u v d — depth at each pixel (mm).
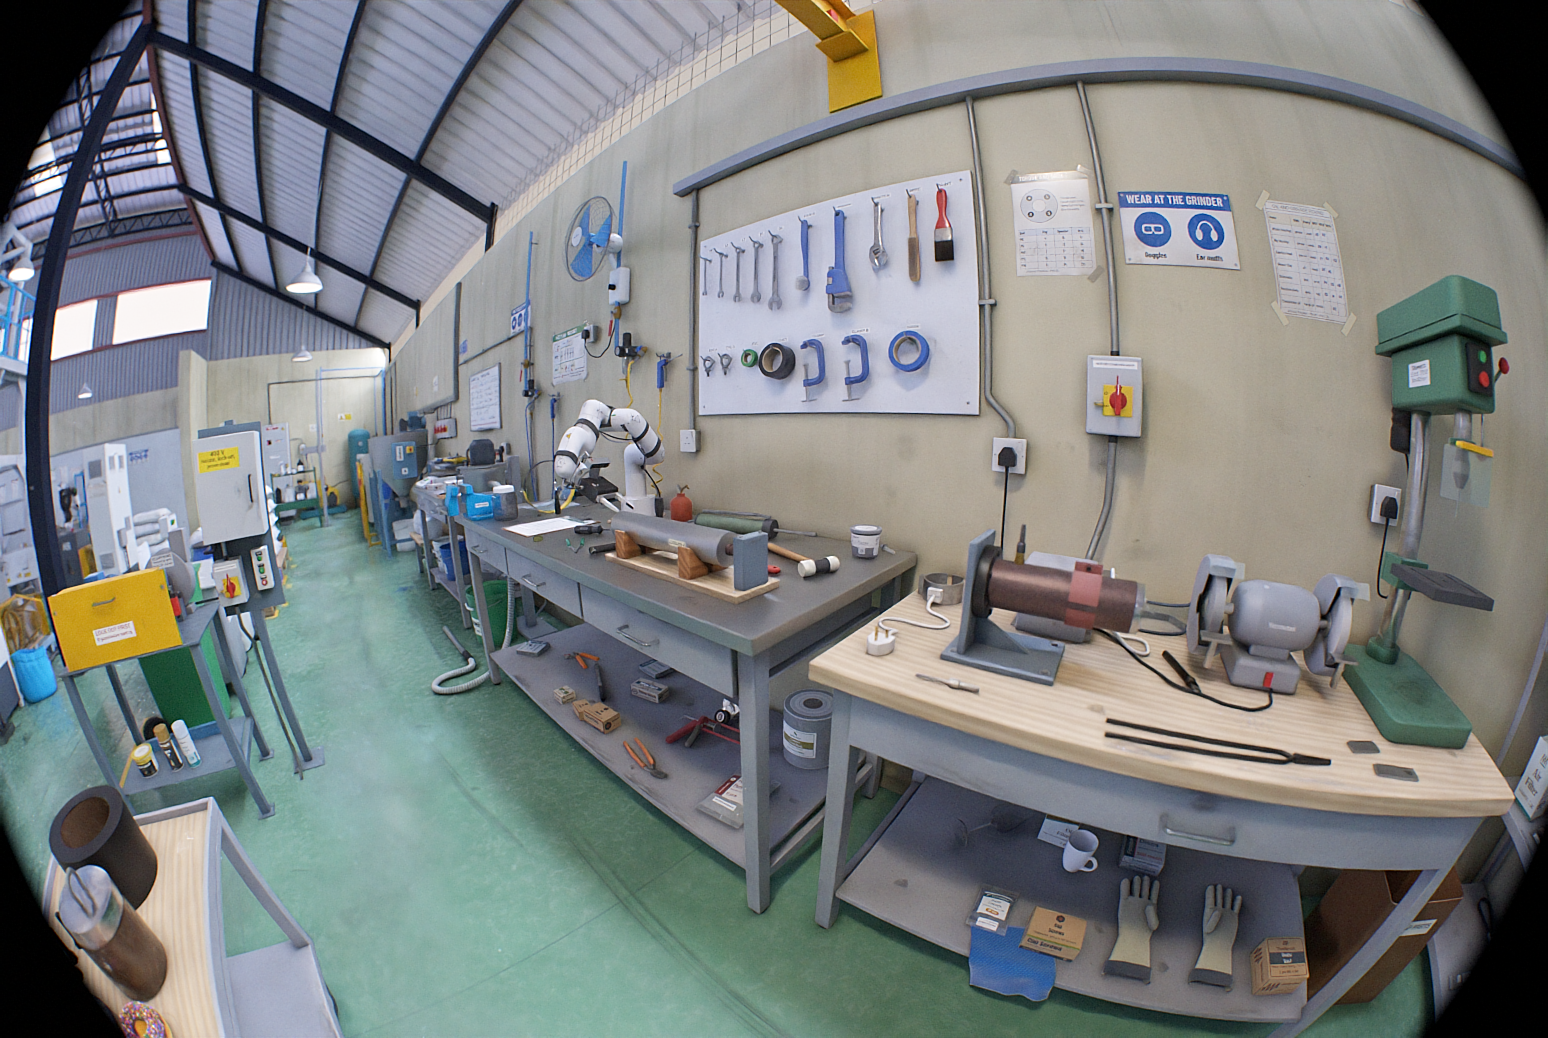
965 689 716
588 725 1623
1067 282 974
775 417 1620
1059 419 1059
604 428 1602
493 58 1760
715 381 1743
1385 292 413
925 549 1353
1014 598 762
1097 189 858
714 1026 705
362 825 1081
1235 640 650
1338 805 275
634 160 1898
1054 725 593
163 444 3548
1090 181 862
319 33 1097
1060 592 711
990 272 1092
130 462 2996
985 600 789
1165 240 786
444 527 3803
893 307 1266
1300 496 685
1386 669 408
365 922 733
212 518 909
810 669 829
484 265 3268
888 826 1194
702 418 1844
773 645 930
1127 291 884
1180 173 706
